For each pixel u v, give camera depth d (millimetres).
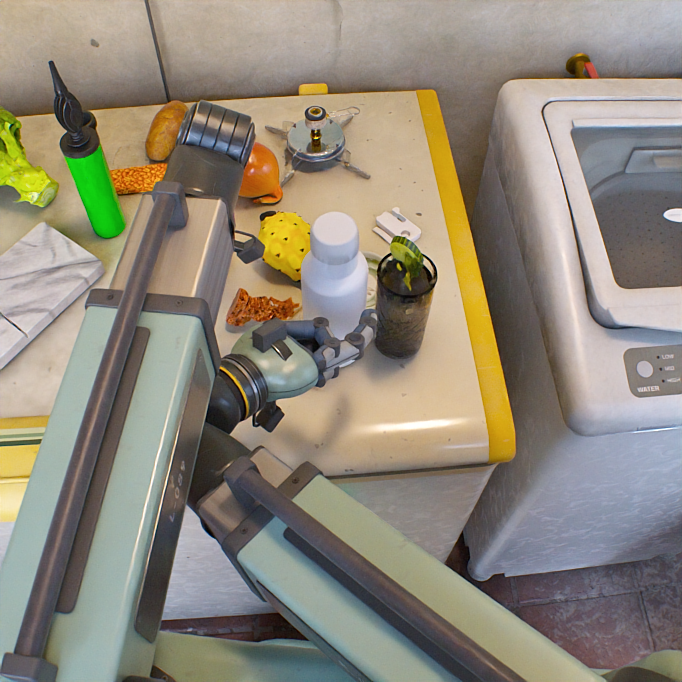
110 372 451
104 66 1224
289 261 939
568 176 994
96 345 494
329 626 448
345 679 540
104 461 446
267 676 540
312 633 470
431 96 1178
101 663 385
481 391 898
